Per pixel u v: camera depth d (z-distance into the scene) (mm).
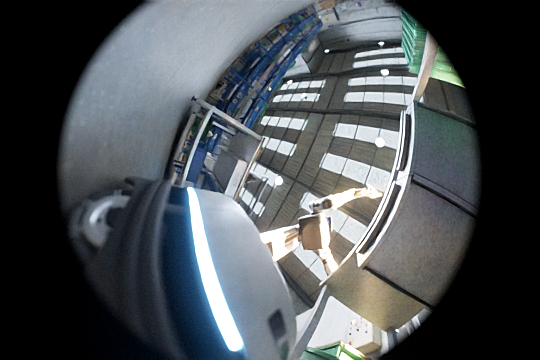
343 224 3942
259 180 9074
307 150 7017
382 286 167
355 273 288
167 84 140
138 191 73
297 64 7071
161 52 53
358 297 211
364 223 3343
